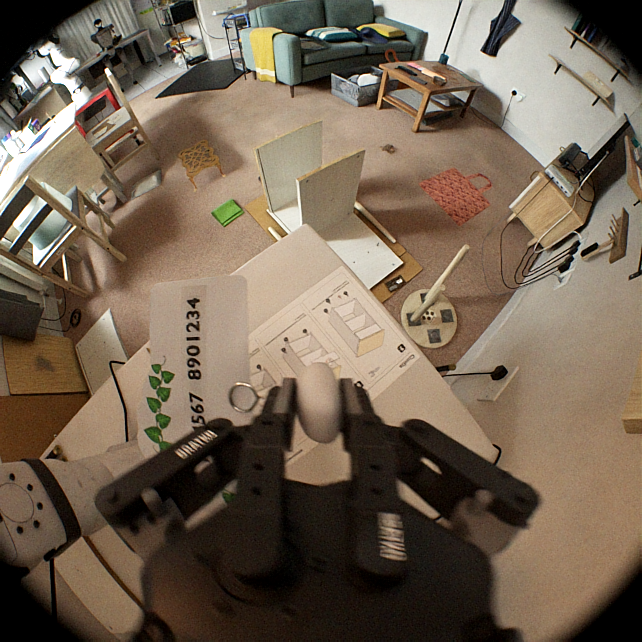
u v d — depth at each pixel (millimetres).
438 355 1137
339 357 405
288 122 1531
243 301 158
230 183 1360
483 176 1454
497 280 1250
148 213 1307
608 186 868
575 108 931
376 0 1295
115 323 1128
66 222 789
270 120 1539
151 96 1783
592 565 83
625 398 213
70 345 1050
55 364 873
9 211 437
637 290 307
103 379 1030
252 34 1145
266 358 401
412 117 1604
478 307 1204
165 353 150
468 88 1249
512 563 177
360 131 1518
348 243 1241
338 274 440
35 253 749
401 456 86
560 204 913
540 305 829
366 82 1476
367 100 1579
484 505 50
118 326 1124
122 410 367
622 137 675
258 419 93
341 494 60
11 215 456
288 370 398
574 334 483
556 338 557
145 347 398
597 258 596
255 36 1145
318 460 365
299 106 1598
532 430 385
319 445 371
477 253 1287
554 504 207
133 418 365
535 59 874
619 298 368
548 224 1059
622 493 119
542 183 936
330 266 444
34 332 720
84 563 240
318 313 422
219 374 153
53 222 716
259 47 1226
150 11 1341
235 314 157
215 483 78
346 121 1548
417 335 1136
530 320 816
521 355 680
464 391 833
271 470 61
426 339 1132
